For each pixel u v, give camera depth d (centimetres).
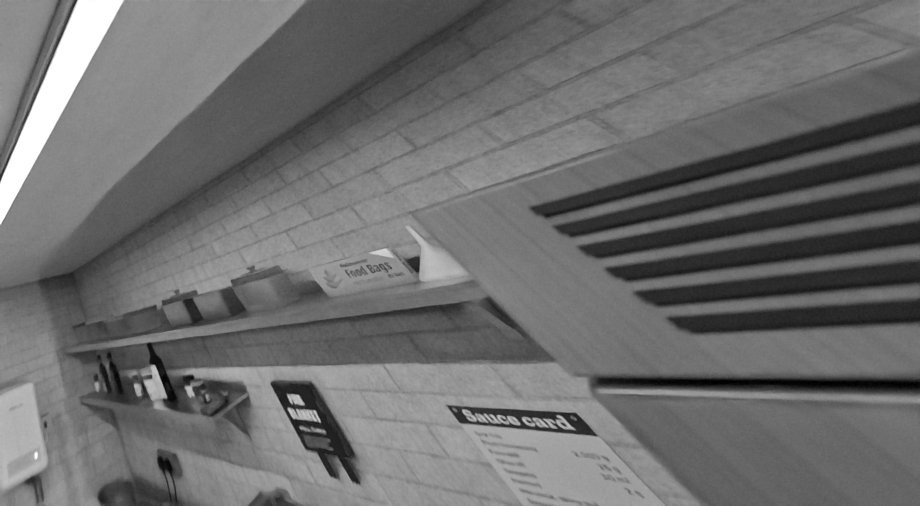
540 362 65.6
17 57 46.9
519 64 67.3
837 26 44.1
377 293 71.5
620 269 24.0
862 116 17.8
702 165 21.4
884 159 17.4
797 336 19.2
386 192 86.6
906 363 17.1
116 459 194.8
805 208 18.9
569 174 25.8
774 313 19.7
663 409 22.5
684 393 22.0
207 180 134.8
